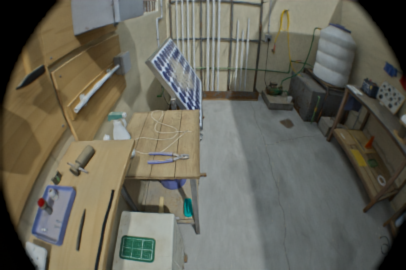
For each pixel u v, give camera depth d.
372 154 1.650
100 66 0.711
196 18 2.159
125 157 0.513
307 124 2.417
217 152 2.004
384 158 1.576
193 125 1.091
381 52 1.322
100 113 0.762
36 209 0.338
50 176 0.431
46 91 0.382
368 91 1.475
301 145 2.091
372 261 0.922
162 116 1.162
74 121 0.558
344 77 1.991
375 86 1.375
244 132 2.254
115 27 0.778
